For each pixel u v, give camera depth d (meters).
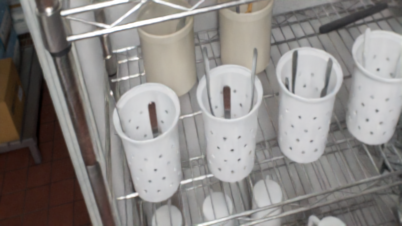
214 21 1.082
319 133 0.743
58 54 0.486
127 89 1.141
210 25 1.086
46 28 0.466
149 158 0.687
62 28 0.473
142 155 0.684
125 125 0.735
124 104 0.722
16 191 2.574
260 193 1.083
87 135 0.565
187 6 0.890
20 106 2.647
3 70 2.542
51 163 2.689
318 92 0.795
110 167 0.851
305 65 0.778
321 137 0.754
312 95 0.807
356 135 0.807
